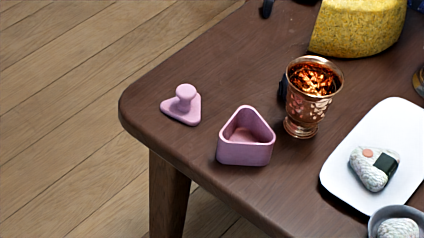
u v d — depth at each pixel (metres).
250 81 1.181
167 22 2.441
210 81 1.173
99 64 2.273
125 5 2.483
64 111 2.125
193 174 1.057
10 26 2.359
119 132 2.088
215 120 1.115
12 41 2.310
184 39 2.389
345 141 1.087
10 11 2.409
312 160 1.077
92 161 2.007
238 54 1.224
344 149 1.079
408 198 1.021
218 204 1.943
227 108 1.135
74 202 1.908
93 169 1.988
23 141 2.034
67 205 1.899
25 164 1.979
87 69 2.253
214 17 2.480
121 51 2.323
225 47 1.233
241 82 1.178
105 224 1.869
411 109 1.148
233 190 1.026
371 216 0.968
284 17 1.302
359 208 1.003
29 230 1.837
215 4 2.529
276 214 1.004
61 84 2.199
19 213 1.870
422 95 1.185
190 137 1.087
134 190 1.951
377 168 1.020
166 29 2.416
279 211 1.008
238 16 1.293
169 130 1.093
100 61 2.283
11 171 1.959
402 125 1.129
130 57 2.307
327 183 1.030
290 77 1.056
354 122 1.138
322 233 0.989
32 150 2.015
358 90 1.189
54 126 2.082
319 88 1.092
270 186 1.037
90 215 1.885
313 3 1.338
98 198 1.923
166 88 1.154
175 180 1.241
